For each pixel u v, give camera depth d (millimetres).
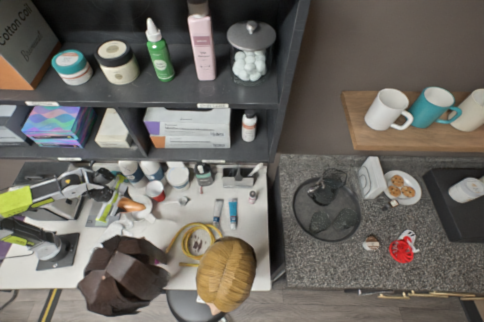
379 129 745
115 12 624
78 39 688
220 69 640
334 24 650
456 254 1028
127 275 657
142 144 752
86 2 605
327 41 691
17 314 1679
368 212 1116
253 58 582
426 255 1024
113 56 560
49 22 650
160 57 554
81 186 835
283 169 1227
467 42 692
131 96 591
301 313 1679
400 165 1221
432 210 1122
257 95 593
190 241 1145
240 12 619
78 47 685
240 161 797
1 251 1643
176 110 755
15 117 761
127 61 575
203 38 522
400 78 797
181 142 787
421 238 1059
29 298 1724
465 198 1031
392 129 756
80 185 829
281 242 1129
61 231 1166
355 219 1095
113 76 589
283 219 1099
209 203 1240
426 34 672
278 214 1235
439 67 761
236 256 681
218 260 669
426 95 740
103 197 927
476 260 1018
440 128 758
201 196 1259
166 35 674
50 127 742
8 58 535
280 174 1213
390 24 649
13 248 1128
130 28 658
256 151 807
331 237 1055
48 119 758
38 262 1083
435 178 1122
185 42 691
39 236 957
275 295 1733
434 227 1083
